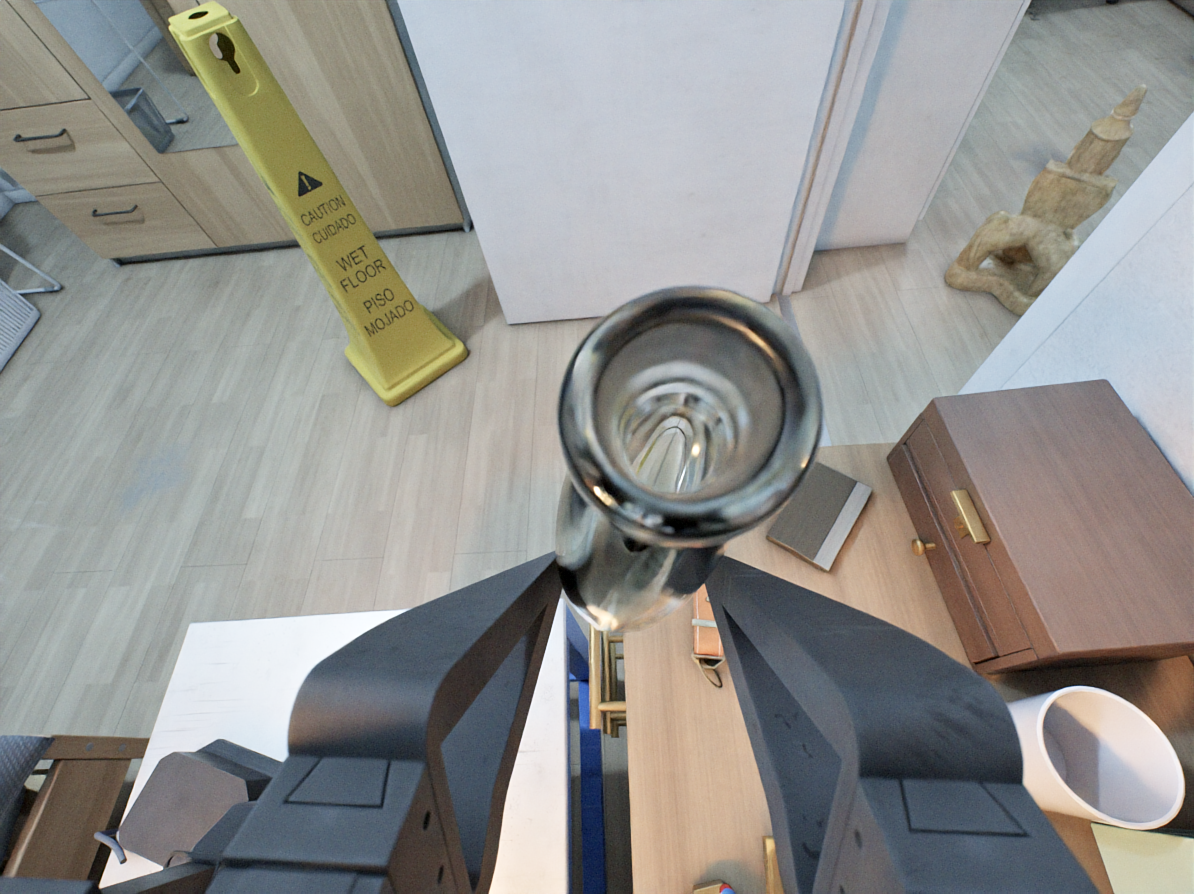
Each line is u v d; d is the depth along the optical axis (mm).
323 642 625
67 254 2227
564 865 494
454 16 1014
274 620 646
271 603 1332
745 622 106
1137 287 455
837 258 1743
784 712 102
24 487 1607
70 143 1693
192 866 354
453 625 88
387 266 1381
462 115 1170
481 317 1776
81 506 1548
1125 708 330
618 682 1154
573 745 1101
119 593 1390
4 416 1772
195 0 1380
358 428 1589
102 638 1331
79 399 1776
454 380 1646
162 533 1471
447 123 1184
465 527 1383
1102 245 485
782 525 498
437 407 1598
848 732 65
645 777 415
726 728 426
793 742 97
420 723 67
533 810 518
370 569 1351
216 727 589
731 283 1596
